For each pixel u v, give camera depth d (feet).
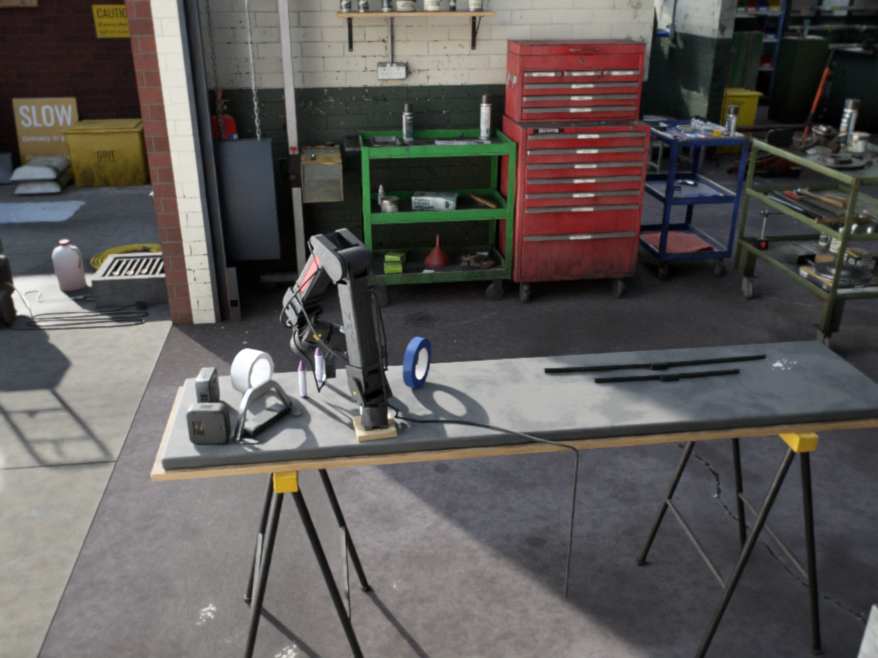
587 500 9.266
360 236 15.469
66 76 23.360
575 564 8.267
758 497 9.310
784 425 6.199
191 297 13.746
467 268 14.921
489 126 14.556
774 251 14.354
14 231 18.938
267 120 14.379
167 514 9.046
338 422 6.063
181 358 12.695
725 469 9.834
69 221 19.686
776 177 23.685
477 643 7.299
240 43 13.808
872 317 14.125
